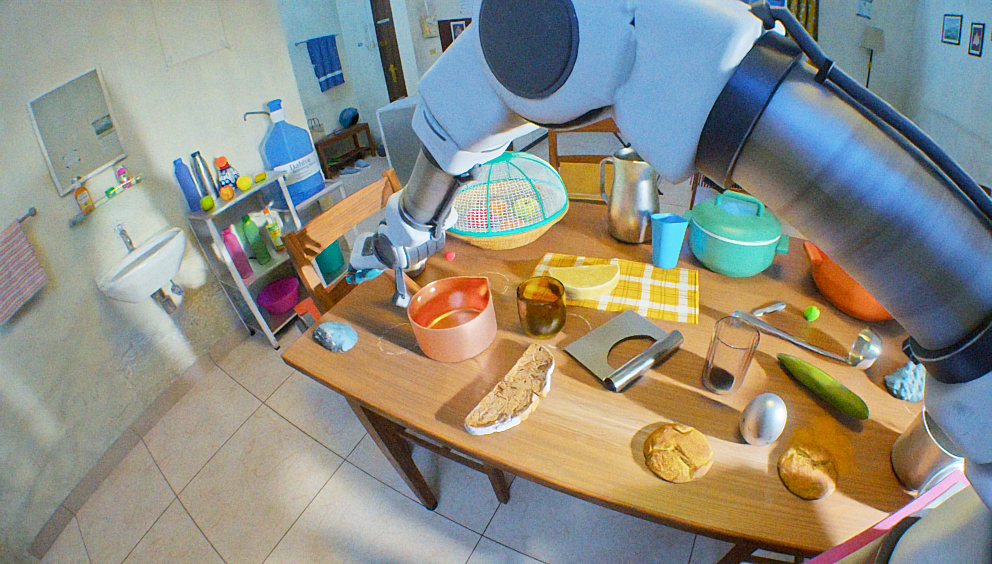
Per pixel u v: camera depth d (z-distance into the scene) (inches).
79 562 31.20
